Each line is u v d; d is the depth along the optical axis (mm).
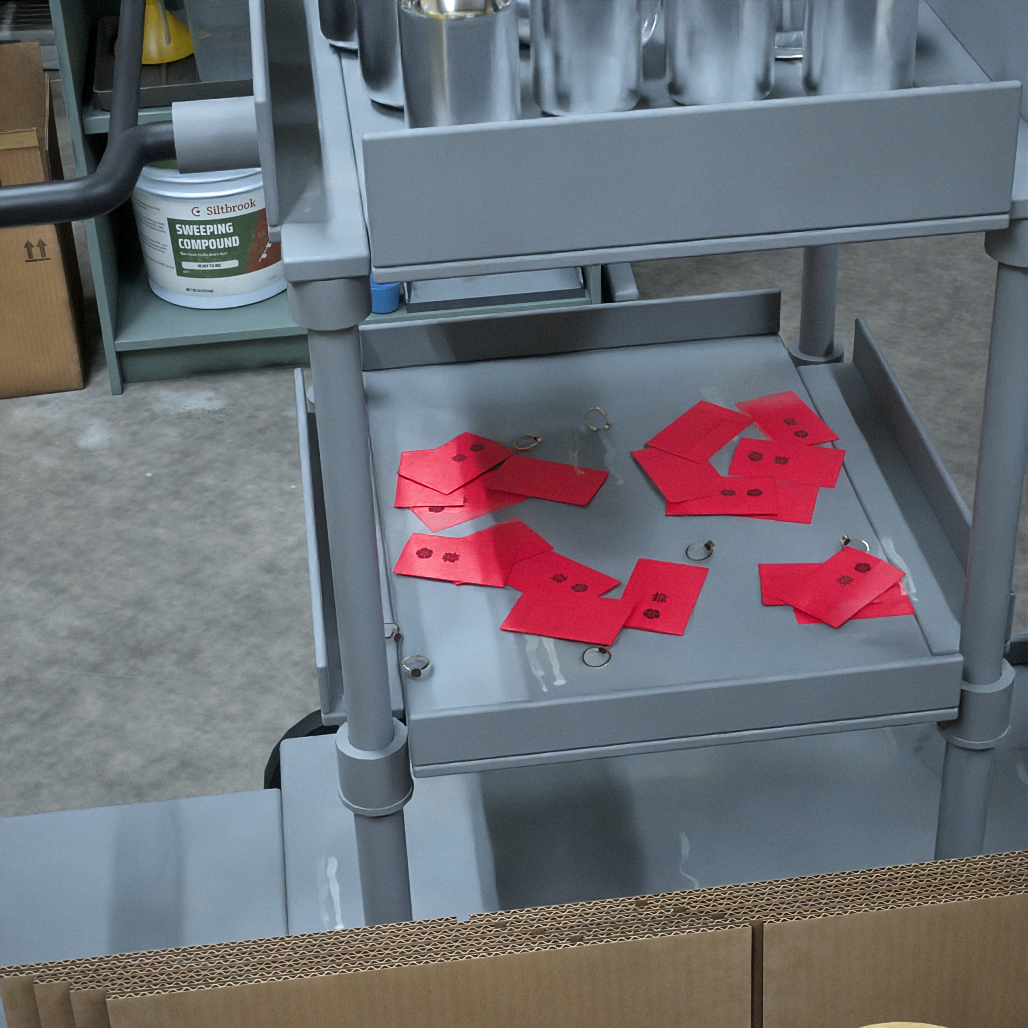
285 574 2433
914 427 1521
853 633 1381
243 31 2822
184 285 2797
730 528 1488
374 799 1309
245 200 2730
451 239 1091
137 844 1801
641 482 1542
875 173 1101
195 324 2782
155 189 2721
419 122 1165
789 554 1459
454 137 1060
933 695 1303
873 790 1804
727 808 1792
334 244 1113
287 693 2248
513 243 1097
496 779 1833
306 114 1271
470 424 1618
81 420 2741
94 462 2653
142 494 2587
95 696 2255
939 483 1471
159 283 2825
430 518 1509
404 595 1434
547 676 1354
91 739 2195
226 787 2124
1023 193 1137
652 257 1112
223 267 2774
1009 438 1230
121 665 2299
